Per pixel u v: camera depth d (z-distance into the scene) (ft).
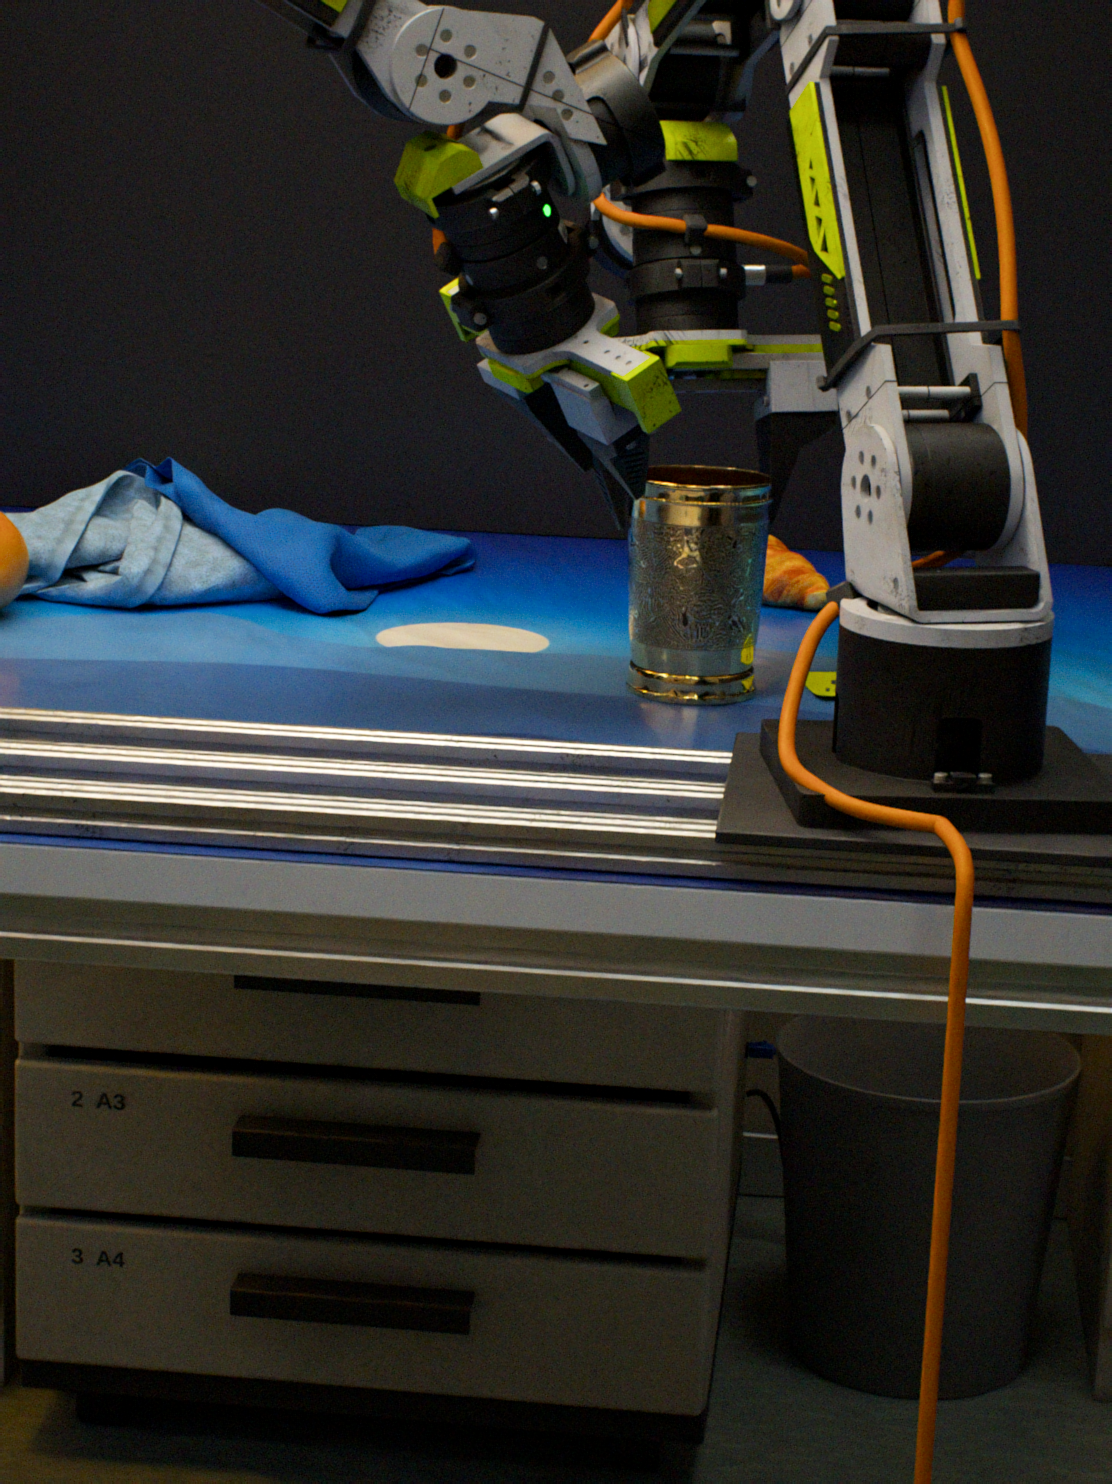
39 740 4.722
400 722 5.061
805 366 5.326
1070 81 6.647
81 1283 8.219
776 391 5.316
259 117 6.859
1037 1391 9.022
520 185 4.712
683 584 5.223
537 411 5.133
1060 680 5.607
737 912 4.144
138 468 6.373
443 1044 7.941
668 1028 7.861
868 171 4.562
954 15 4.468
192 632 5.742
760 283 5.365
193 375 7.013
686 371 5.326
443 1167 7.901
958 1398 8.955
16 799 4.263
